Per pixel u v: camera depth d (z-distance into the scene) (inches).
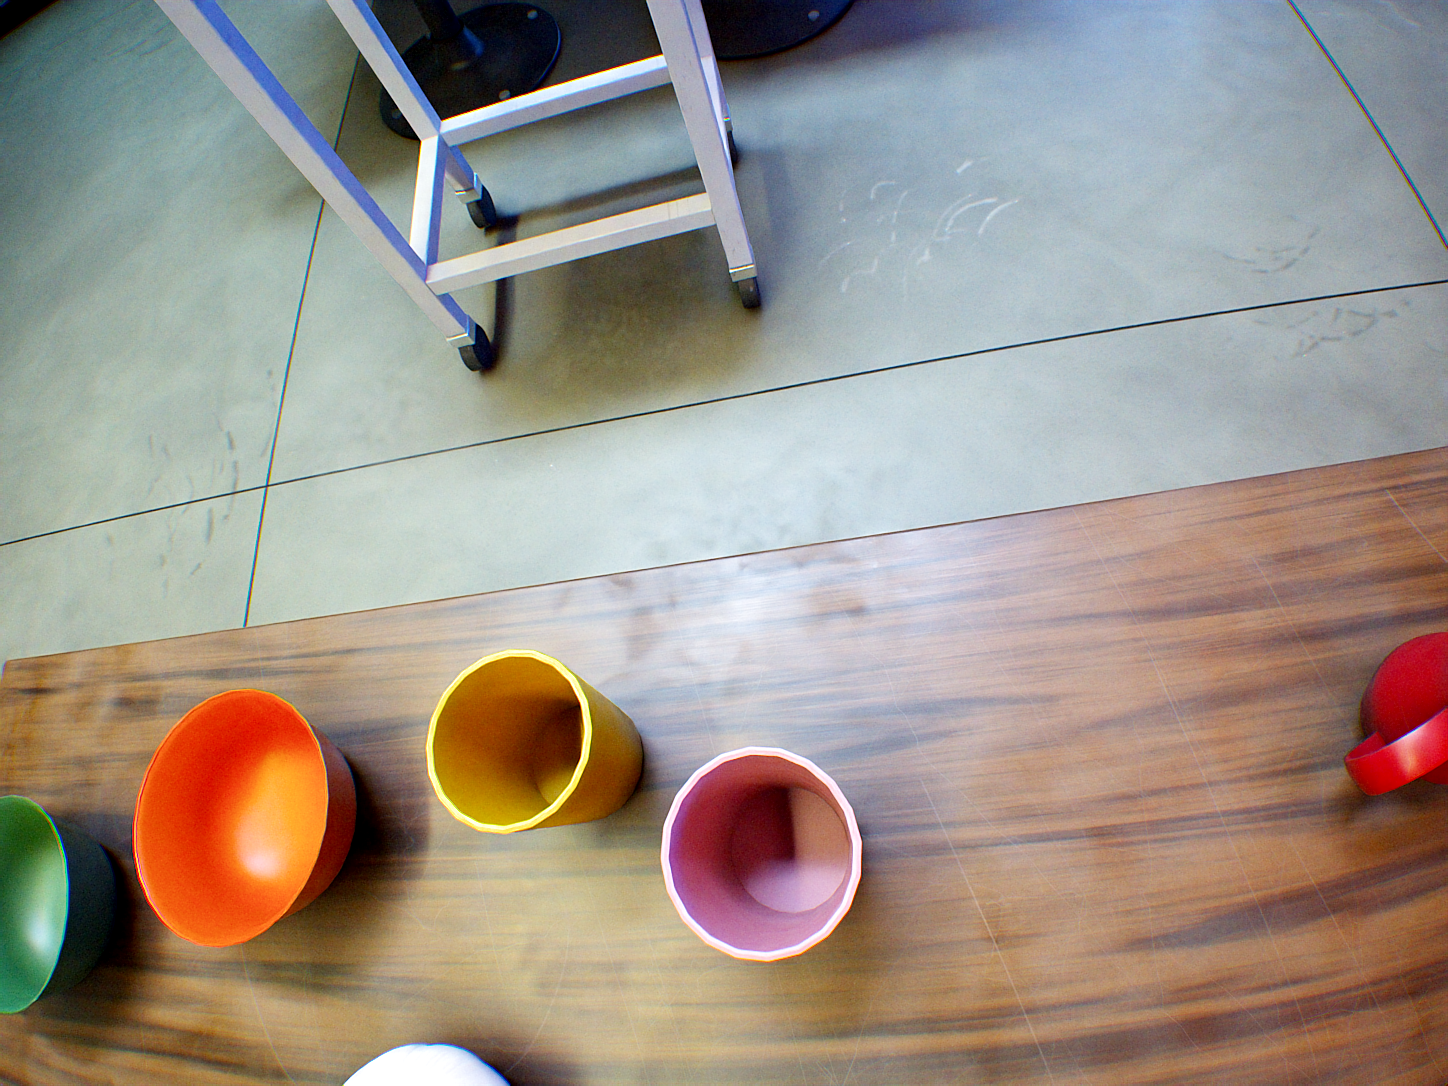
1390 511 13.92
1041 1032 12.20
